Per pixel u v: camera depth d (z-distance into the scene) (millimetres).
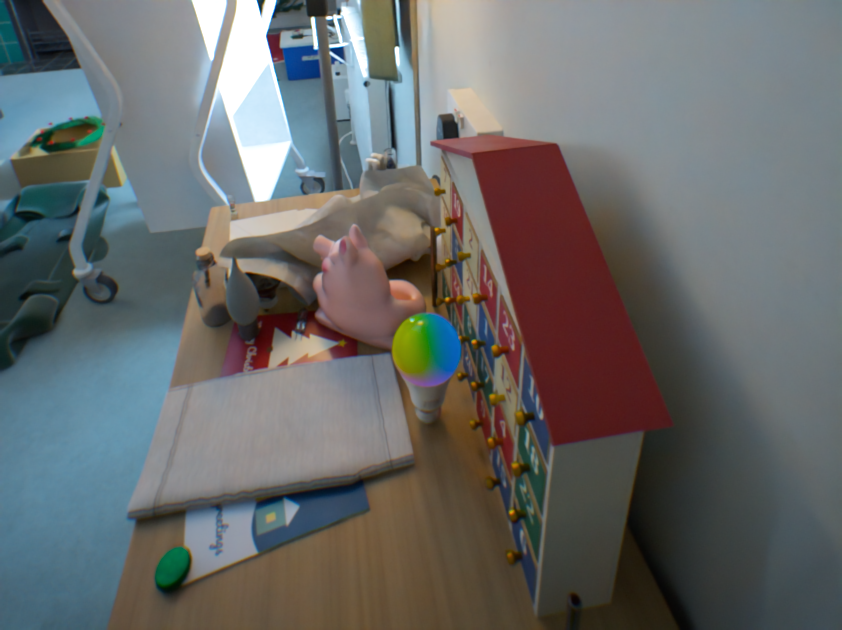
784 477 292
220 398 544
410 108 1375
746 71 283
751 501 318
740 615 343
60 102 3288
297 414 524
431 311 649
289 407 531
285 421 518
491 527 438
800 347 270
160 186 1610
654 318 393
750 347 303
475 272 470
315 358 592
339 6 4154
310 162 2512
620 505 346
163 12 1389
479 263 453
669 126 352
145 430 1344
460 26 825
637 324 417
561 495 332
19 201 2179
